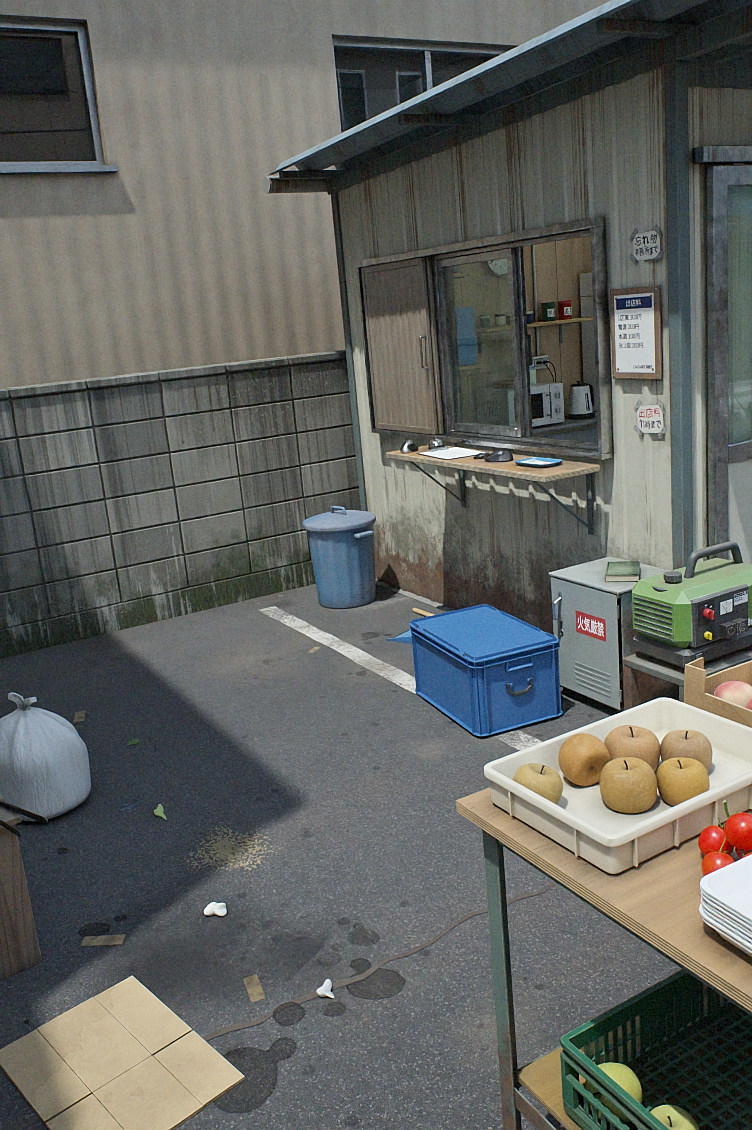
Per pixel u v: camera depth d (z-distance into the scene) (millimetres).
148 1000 2445
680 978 1787
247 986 2477
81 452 5291
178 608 5721
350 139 4986
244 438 5751
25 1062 2273
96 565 5436
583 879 1419
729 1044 1795
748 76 3567
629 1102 1520
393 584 5919
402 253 4985
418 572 5629
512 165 4222
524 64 3808
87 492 5342
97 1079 2200
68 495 5294
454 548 5252
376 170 5152
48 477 5225
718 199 3532
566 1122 1677
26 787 3352
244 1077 2170
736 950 1239
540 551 4610
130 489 5460
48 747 3365
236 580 5877
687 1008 1816
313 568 5650
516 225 4277
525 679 3786
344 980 2463
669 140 3470
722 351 3672
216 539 5769
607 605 3713
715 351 3653
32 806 3366
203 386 5572
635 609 3529
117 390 5333
